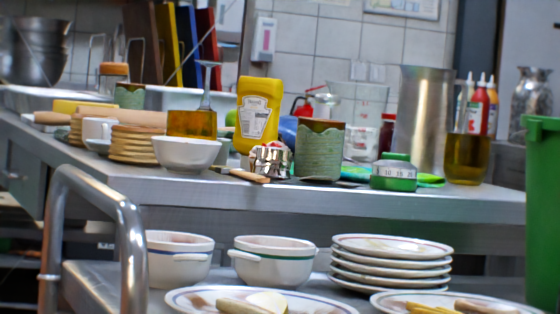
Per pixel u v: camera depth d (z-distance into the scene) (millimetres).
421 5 6266
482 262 4995
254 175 1657
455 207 1761
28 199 2384
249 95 1833
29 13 5594
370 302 1350
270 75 6029
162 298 1355
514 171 4356
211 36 3637
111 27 5734
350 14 6144
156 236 1479
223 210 1674
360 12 6162
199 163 1675
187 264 1396
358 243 1576
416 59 6294
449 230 1797
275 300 1307
